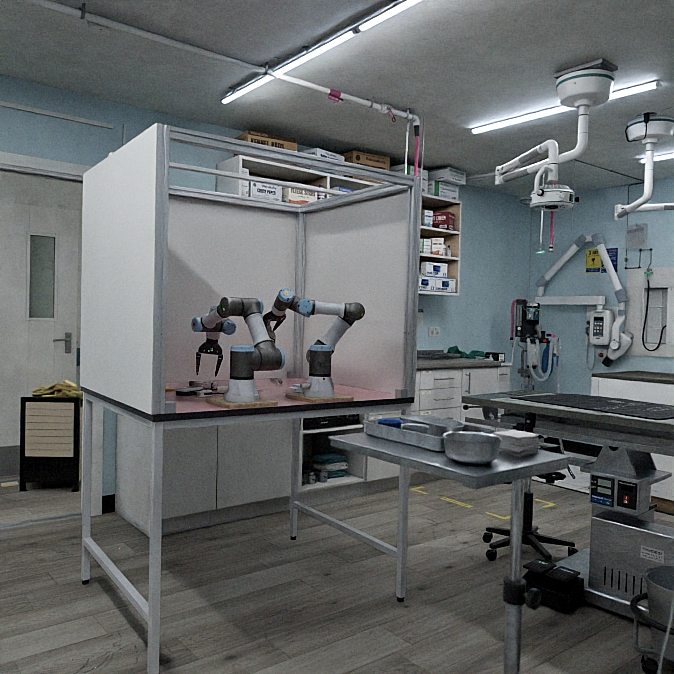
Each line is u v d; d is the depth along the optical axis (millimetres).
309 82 3353
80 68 3311
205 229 3150
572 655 2336
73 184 4932
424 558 3257
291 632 2453
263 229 3340
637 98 3535
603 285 5848
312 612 2625
